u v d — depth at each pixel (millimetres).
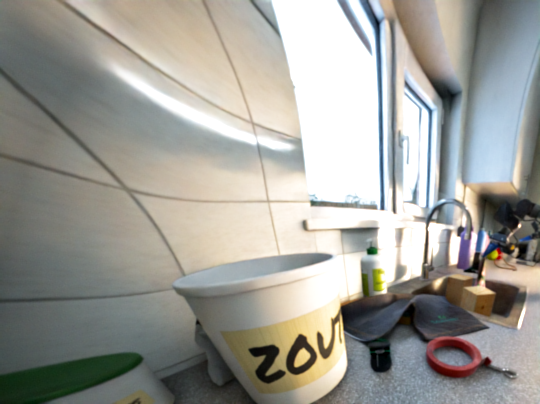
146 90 216
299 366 219
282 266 313
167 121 227
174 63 225
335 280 247
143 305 251
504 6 680
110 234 218
